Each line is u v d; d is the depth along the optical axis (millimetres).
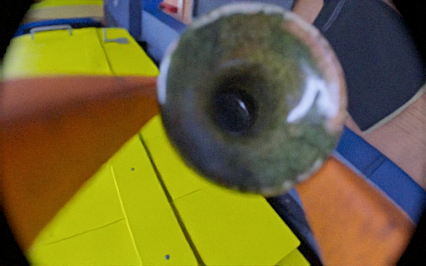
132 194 267
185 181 311
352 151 281
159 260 210
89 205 249
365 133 297
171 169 324
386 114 252
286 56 50
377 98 261
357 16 257
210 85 53
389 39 223
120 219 245
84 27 2627
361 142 308
